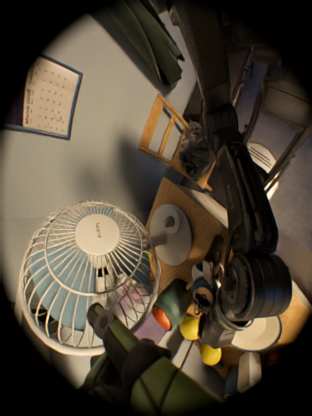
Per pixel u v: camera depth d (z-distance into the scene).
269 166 0.453
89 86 0.269
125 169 0.680
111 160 0.569
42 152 0.248
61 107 0.229
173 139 0.852
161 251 0.351
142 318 0.095
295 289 0.111
